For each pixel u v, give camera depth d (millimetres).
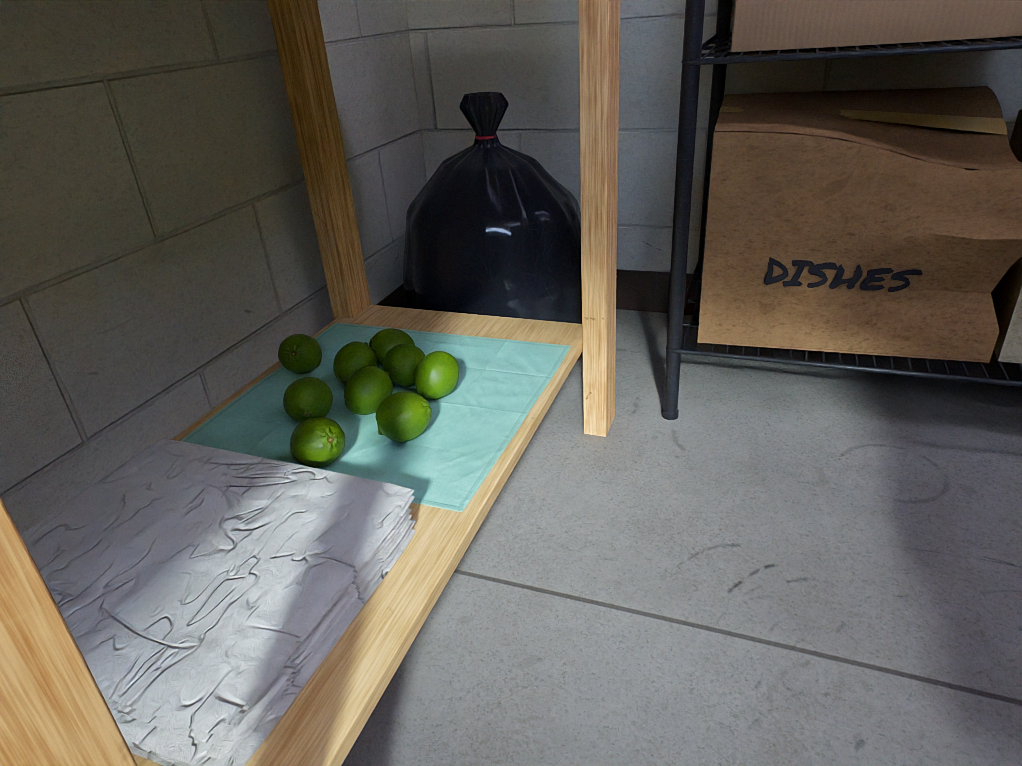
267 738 554
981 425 1171
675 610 867
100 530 706
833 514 1002
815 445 1148
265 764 535
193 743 513
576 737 730
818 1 937
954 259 1019
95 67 866
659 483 1086
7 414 812
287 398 924
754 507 1024
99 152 881
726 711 746
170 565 655
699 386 1336
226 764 524
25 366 824
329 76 1133
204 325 1072
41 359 841
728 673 786
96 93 870
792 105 1174
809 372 1356
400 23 1501
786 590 885
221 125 1061
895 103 1170
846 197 1016
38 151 812
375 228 1496
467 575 940
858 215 1019
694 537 977
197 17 1000
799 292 1103
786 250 1077
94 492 764
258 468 783
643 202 1537
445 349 1133
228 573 639
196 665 553
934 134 1095
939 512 994
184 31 982
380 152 1482
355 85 1371
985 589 871
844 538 959
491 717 756
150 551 673
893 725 725
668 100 1423
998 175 963
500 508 1056
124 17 895
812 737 717
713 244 1102
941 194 986
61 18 822
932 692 755
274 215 1192
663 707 754
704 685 774
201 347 1071
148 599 619
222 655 560
